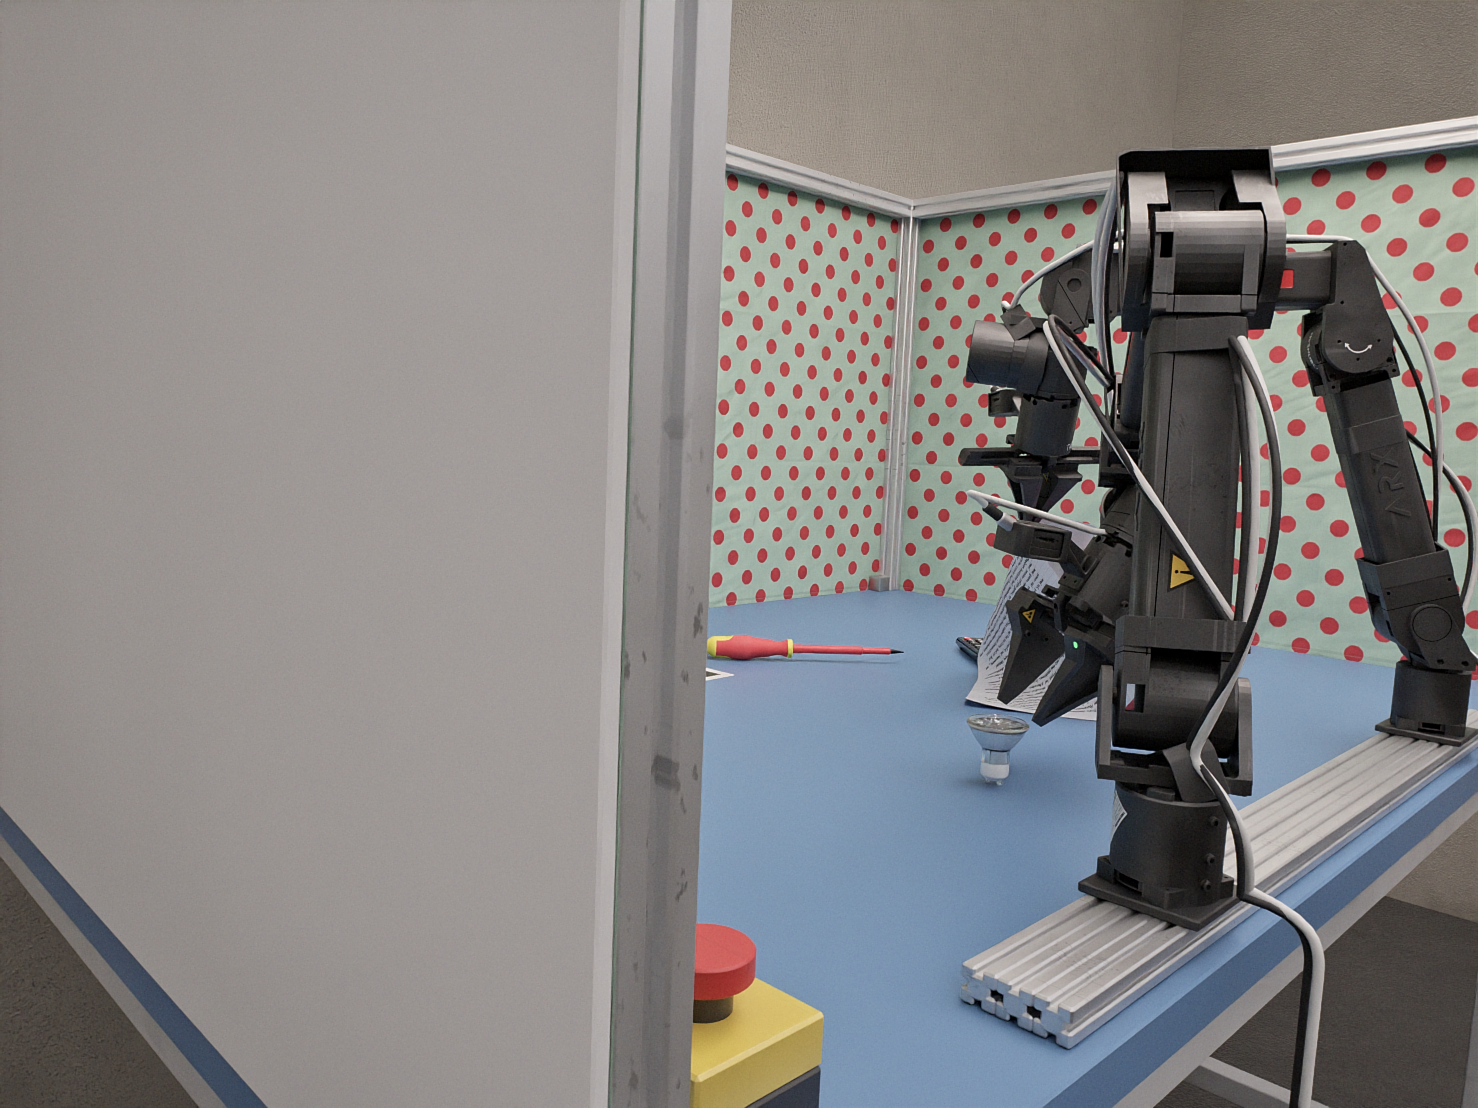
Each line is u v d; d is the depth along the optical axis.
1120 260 0.683
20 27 0.613
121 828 0.556
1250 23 2.991
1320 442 1.524
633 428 0.266
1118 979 0.532
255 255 0.402
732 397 1.729
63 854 0.640
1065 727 1.086
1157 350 0.641
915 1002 0.540
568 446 0.273
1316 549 1.535
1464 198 1.390
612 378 0.260
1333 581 1.521
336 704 0.373
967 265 1.909
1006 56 2.533
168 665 0.493
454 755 0.320
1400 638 1.008
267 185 0.391
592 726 0.272
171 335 0.468
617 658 0.270
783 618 1.670
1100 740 0.623
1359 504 1.023
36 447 0.635
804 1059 0.417
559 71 0.268
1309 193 1.518
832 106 2.140
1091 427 1.762
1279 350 1.556
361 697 0.360
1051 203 1.791
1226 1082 1.617
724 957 0.412
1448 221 1.404
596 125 0.259
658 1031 0.299
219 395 0.433
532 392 0.283
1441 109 2.688
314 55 0.360
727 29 0.273
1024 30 2.573
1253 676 1.376
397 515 0.336
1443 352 1.415
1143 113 3.020
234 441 0.425
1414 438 1.031
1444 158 1.403
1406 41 2.733
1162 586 0.626
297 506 0.387
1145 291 0.685
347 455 0.358
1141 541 0.635
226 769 0.449
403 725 0.341
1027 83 2.606
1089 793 0.880
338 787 0.376
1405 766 0.927
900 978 0.564
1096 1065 0.495
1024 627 0.915
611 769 0.273
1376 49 2.780
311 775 0.391
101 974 0.654
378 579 0.347
